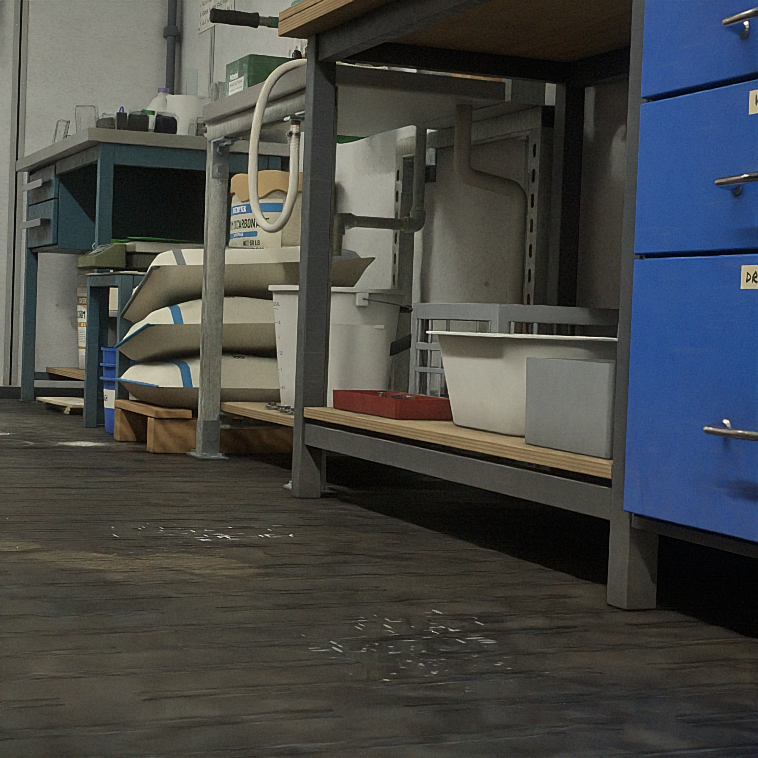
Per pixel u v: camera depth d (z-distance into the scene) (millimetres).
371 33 2654
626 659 1589
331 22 2777
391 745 1232
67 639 1584
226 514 2639
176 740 1223
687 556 2345
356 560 2183
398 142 3855
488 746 1239
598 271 3105
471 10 2625
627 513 1864
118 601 1804
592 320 2733
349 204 4345
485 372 2359
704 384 1696
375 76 3041
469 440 2264
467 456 2299
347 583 1988
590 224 3137
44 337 5863
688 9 1740
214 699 1358
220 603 1816
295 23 2844
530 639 1673
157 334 3770
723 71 1676
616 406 1892
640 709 1380
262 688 1405
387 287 4085
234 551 2224
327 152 2906
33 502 2704
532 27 2753
